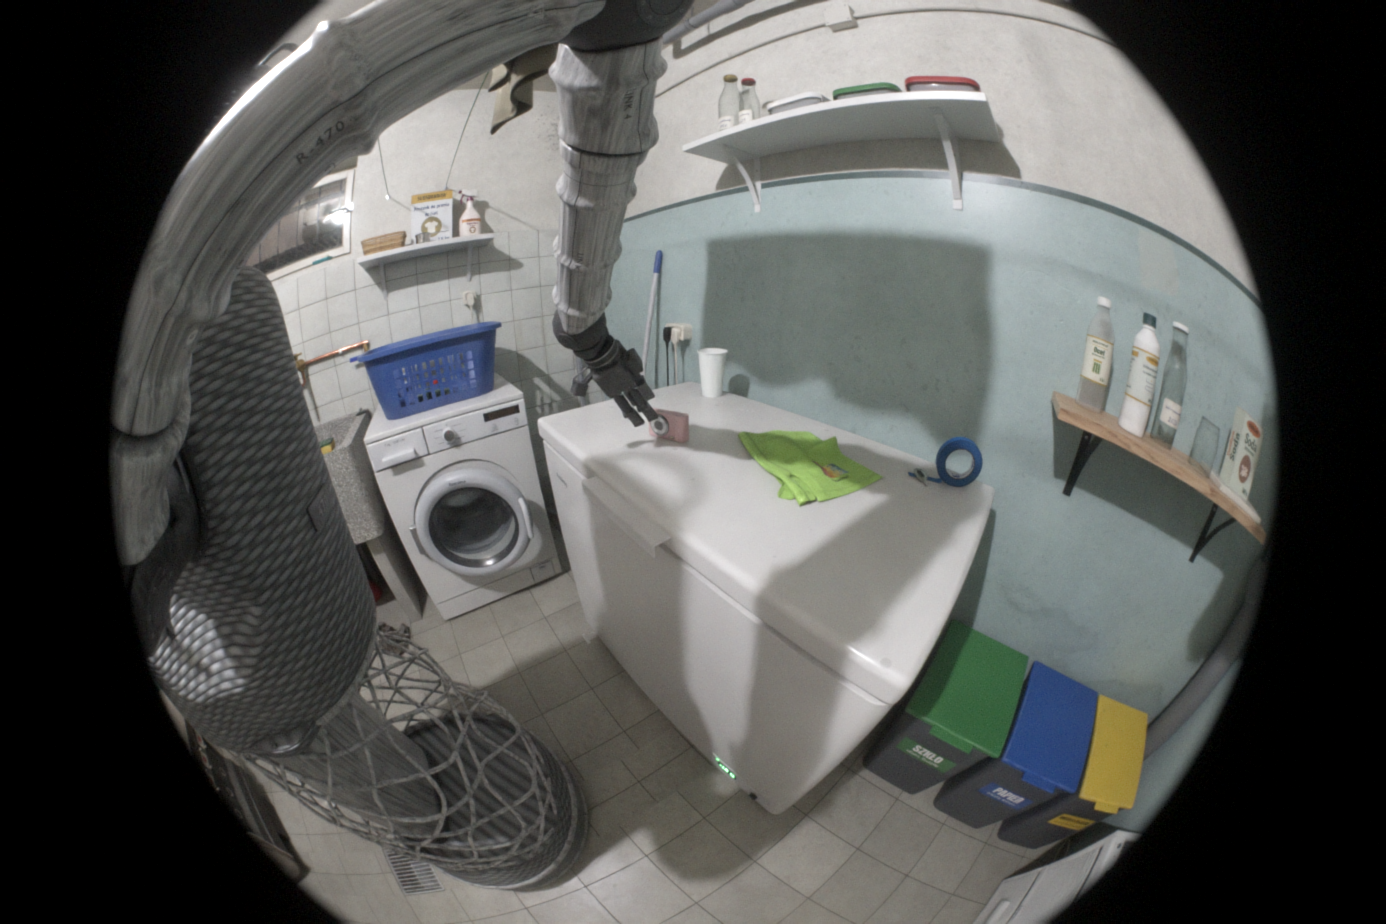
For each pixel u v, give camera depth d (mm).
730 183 990
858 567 438
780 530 518
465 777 350
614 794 718
